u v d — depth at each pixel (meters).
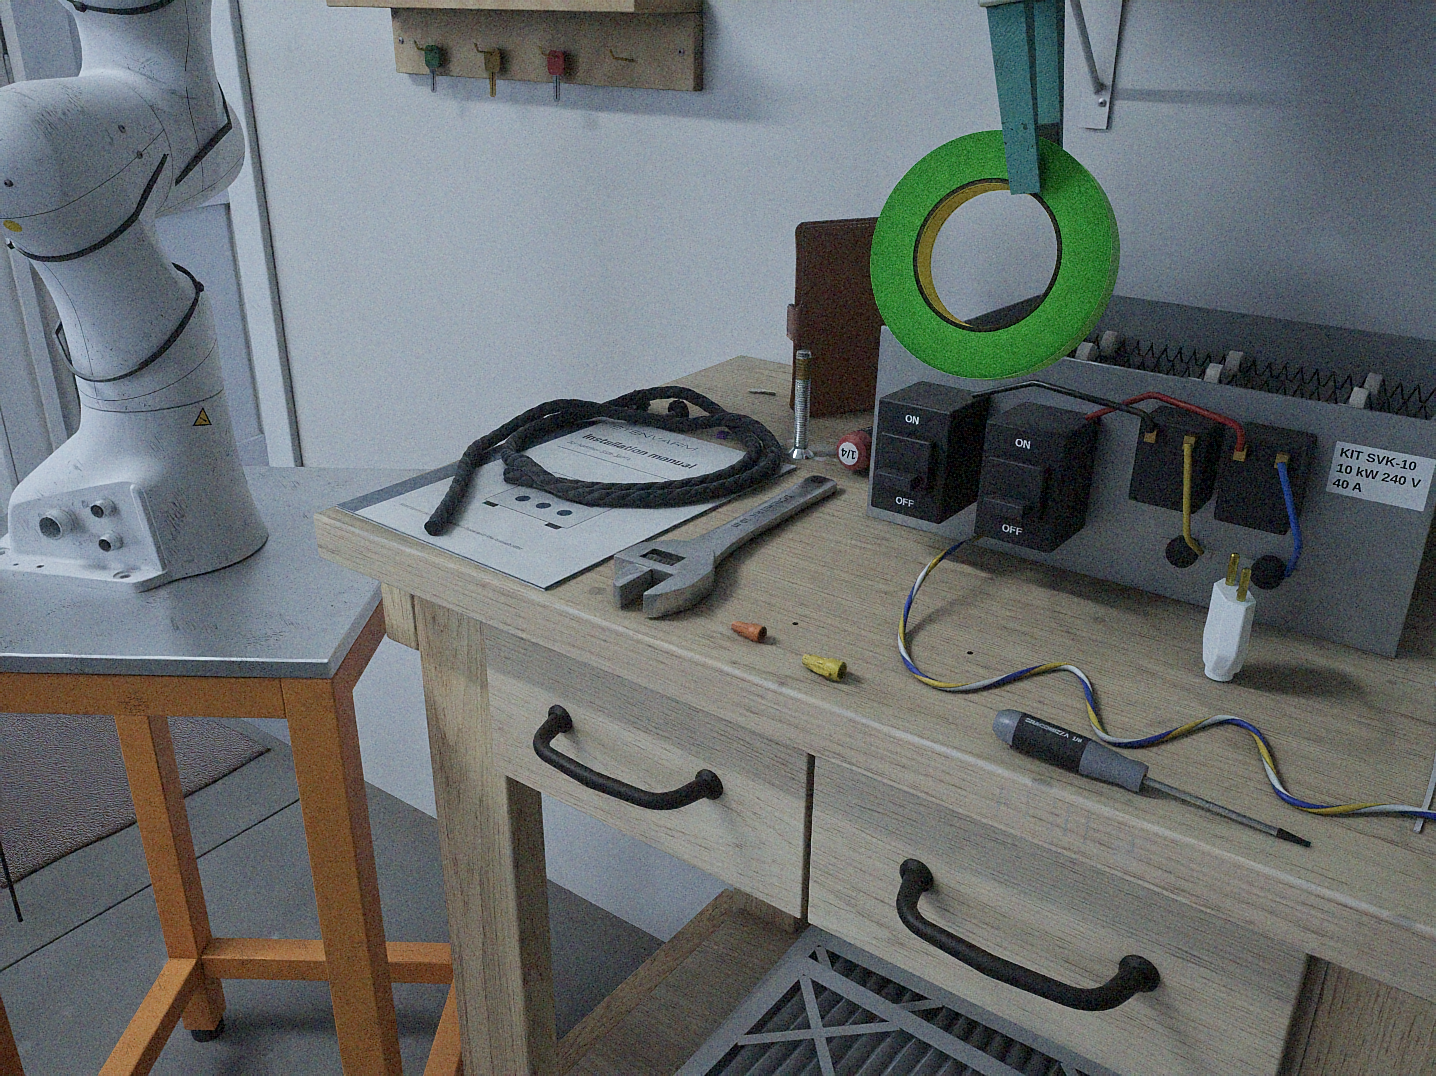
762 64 1.162
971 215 1.087
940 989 1.339
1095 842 0.578
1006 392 0.796
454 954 1.066
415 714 1.879
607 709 0.808
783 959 1.379
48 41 2.272
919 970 0.717
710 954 1.411
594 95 1.292
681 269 1.298
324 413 1.765
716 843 0.787
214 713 0.911
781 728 0.675
